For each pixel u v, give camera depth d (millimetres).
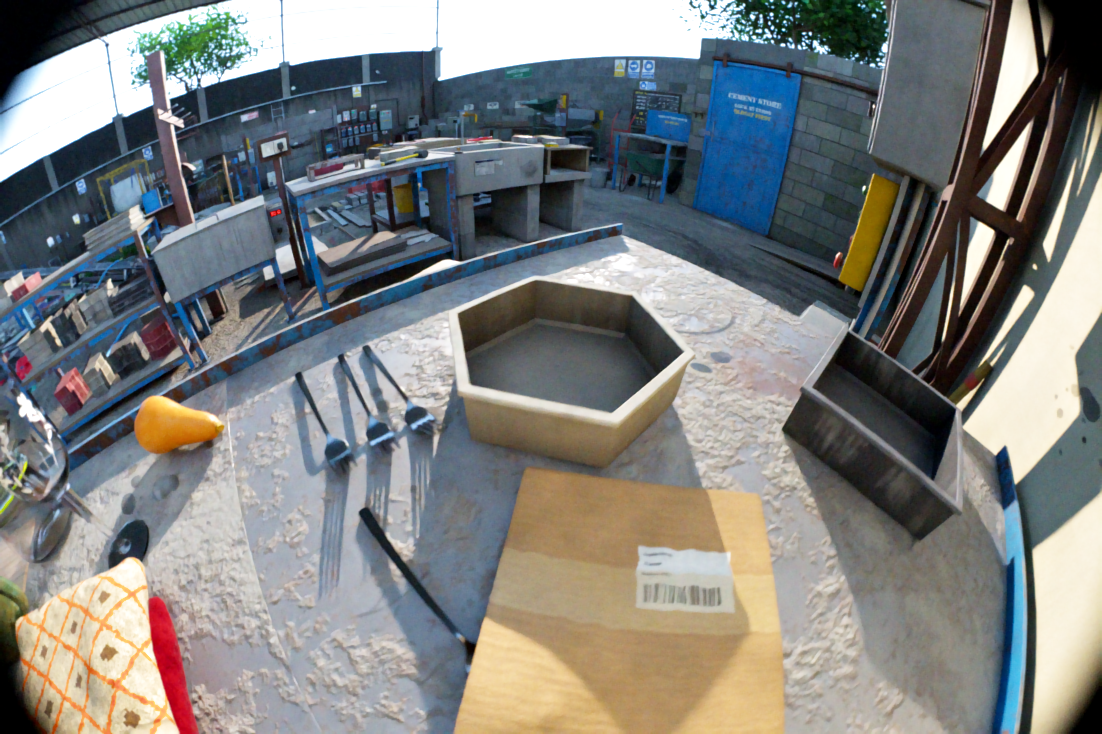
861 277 589
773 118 3024
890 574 222
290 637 182
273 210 1607
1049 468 206
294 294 2251
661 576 241
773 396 403
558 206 3153
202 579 193
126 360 1294
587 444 302
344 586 222
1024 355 359
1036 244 353
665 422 366
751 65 2811
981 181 425
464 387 295
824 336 527
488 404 298
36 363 743
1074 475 152
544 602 217
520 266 631
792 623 208
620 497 294
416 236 2490
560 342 450
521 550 251
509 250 622
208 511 241
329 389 378
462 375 305
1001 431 375
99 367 1141
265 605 195
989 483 281
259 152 1563
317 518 260
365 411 341
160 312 2029
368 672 178
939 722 107
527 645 187
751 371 438
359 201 4160
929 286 669
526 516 276
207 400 348
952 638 157
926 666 148
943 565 215
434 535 264
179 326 1964
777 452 338
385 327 475
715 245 3287
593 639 199
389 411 359
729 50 2895
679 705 168
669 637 204
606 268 642
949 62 205
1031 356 331
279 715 137
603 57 6127
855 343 413
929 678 140
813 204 3226
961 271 573
